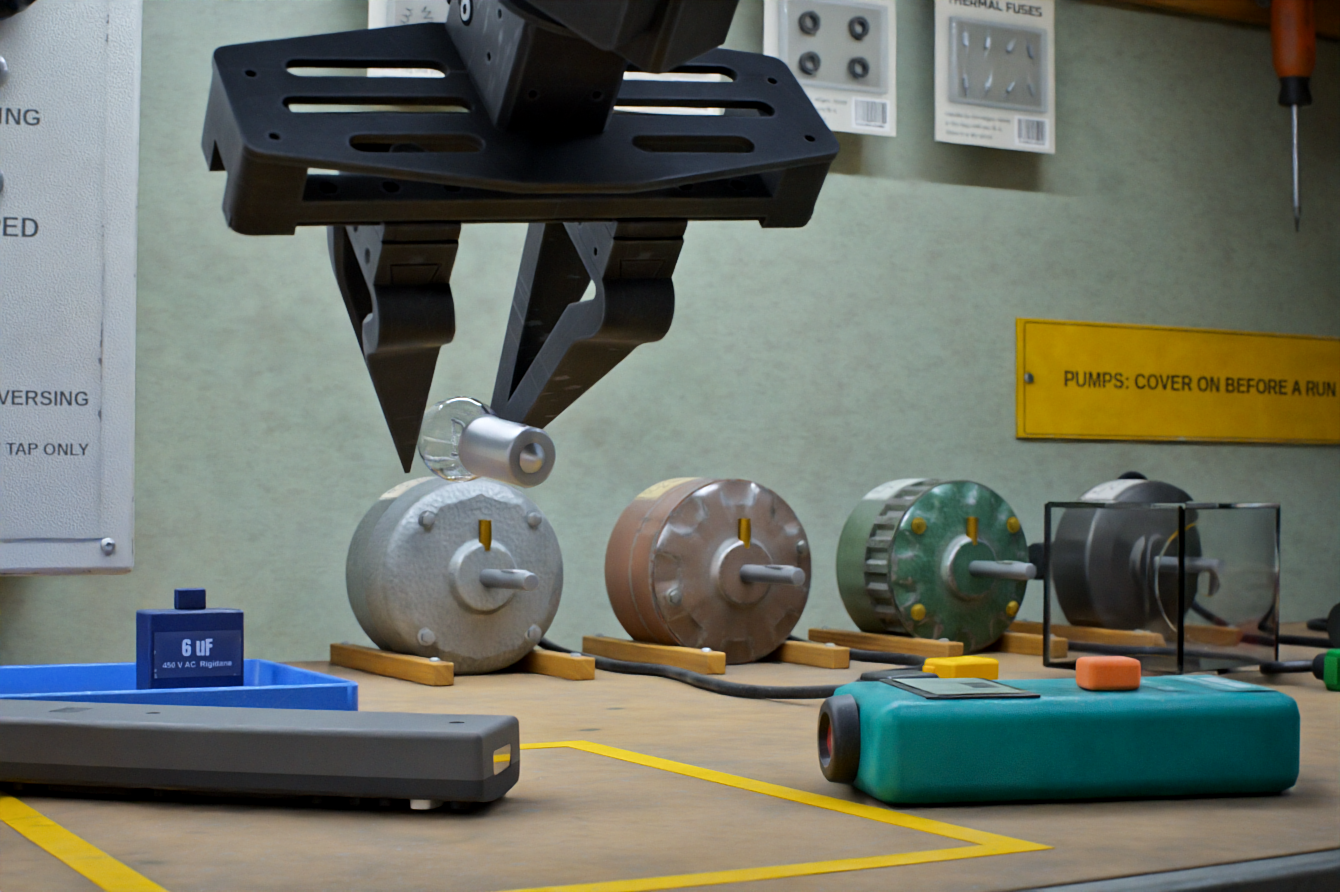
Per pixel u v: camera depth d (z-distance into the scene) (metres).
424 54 0.525
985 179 1.265
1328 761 0.687
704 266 1.177
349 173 0.507
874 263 1.228
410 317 0.520
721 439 1.182
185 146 1.044
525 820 0.575
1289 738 0.609
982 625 1.123
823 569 1.213
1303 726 0.787
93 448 0.868
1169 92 1.332
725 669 1.036
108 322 0.871
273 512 1.065
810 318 1.208
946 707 0.597
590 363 0.565
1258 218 1.367
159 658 0.805
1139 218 1.320
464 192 0.513
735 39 1.186
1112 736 0.601
